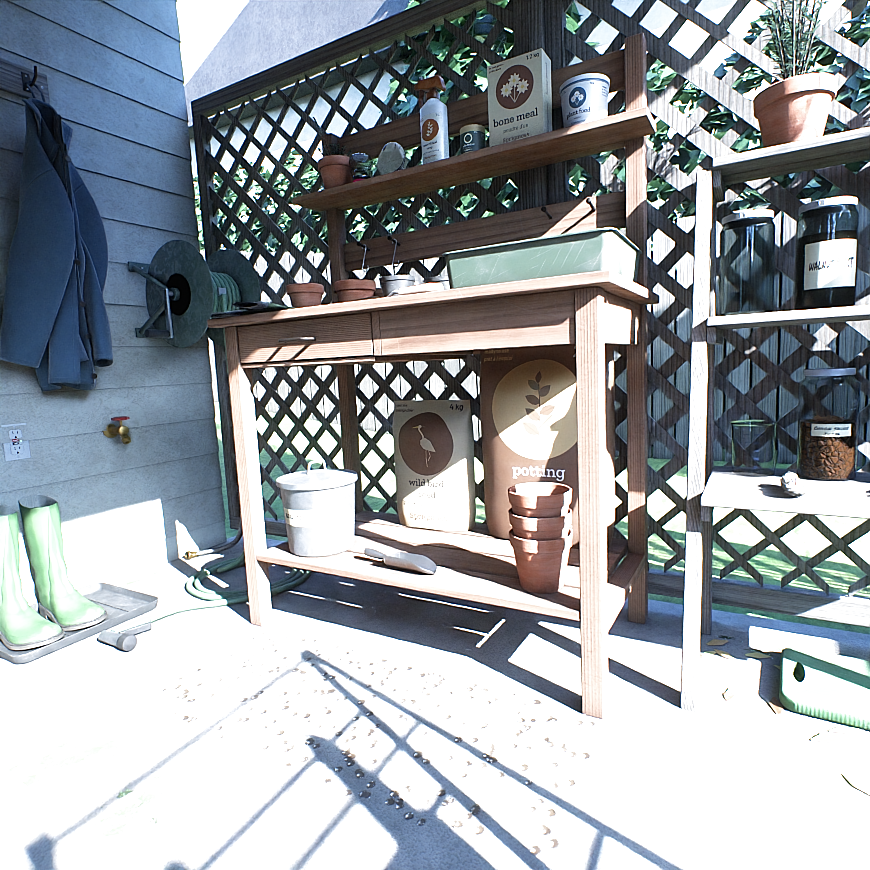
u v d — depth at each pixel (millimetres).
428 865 824
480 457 1813
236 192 2203
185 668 1414
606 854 828
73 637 1567
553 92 1501
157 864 847
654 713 1149
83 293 1832
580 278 1019
